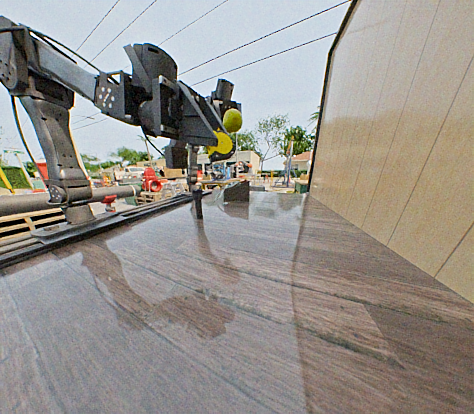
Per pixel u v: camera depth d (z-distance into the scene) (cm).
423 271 19.3
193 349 11.3
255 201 72.5
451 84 17.8
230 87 42.9
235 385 9.2
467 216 15.4
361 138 38.2
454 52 17.6
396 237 24.6
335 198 52.2
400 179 24.9
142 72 17.8
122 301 15.8
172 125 17.6
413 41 23.7
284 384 9.2
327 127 66.3
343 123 49.8
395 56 27.6
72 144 29.7
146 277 19.9
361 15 41.2
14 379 9.0
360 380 9.1
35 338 11.6
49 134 25.8
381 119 30.8
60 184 28.5
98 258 24.3
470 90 15.9
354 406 8.0
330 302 15.4
